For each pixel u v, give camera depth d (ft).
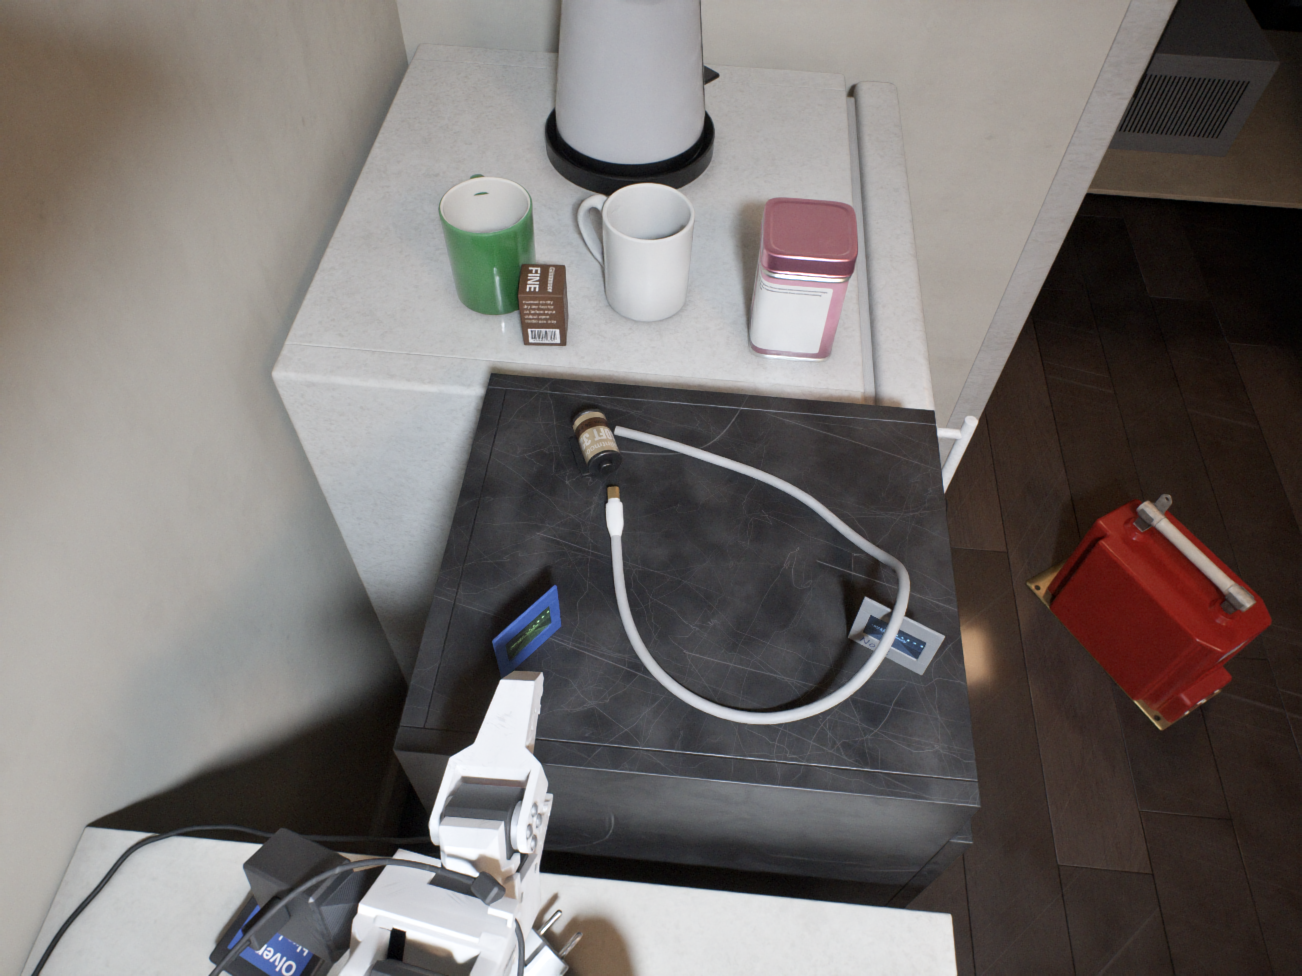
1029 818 4.742
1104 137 3.921
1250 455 6.185
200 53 2.347
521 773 1.378
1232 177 6.716
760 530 2.106
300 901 1.243
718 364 2.721
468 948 1.153
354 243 2.994
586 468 2.183
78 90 1.910
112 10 1.995
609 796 1.894
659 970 1.989
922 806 1.777
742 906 2.068
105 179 2.020
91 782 2.158
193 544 2.521
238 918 1.956
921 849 1.991
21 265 1.793
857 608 1.995
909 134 3.981
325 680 3.589
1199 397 6.480
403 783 4.654
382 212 3.088
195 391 2.463
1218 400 6.468
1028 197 4.175
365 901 1.180
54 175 1.862
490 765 1.378
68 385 1.958
